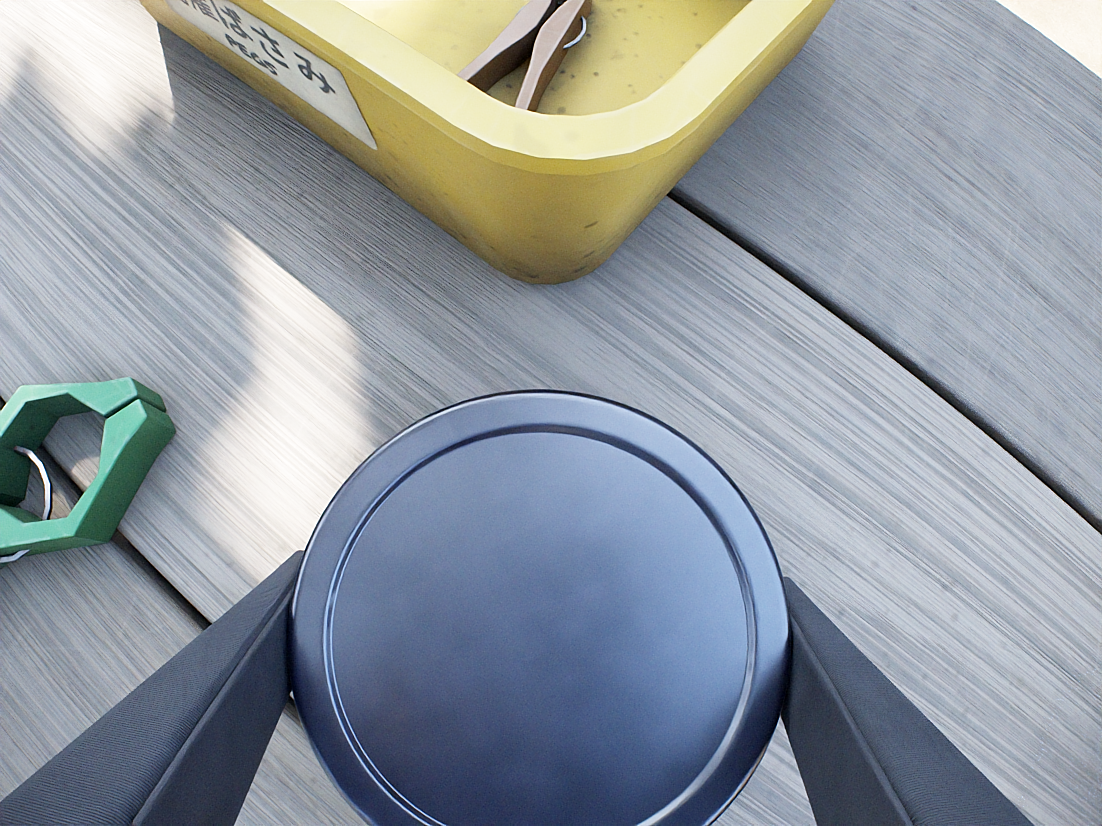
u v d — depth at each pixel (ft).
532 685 0.331
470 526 0.350
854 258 0.591
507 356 0.563
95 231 0.587
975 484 0.544
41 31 0.653
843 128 0.626
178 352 0.560
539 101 0.613
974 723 0.496
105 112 0.621
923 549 0.530
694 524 0.352
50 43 0.648
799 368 0.565
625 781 0.321
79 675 0.493
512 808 0.317
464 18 0.637
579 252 0.490
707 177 0.607
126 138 0.613
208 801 0.244
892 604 0.519
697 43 0.635
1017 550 0.530
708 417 0.553
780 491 0.540
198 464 0.537
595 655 0.335
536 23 0.589
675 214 0.597
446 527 0.349
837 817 0.261
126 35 0.647
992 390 0.564
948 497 0.541
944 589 0.522
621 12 0.643
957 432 0.554
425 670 0.332
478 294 0.575
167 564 0.517
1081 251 0.603
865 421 0.555
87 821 0.185
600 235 0.472
